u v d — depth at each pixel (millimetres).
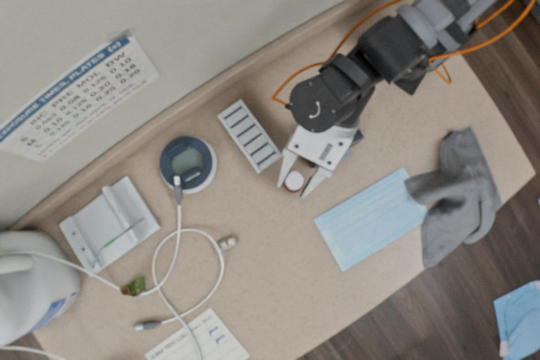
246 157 697
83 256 662
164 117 653
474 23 540
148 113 629
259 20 566
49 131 465
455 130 702
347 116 461
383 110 705
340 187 693
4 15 255
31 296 541
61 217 688
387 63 421
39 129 443
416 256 683
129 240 677
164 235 686
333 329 672
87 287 677
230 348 668
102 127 564
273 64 712
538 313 1486
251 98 706
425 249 682
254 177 694
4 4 245
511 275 1523
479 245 1535
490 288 1519
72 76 398
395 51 413
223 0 457
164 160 674
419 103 706
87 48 376
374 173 695
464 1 379
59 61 362
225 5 471
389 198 688
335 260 682
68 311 673
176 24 445
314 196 692
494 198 689
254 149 674
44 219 683
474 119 704
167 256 683
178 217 689
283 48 681
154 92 575
